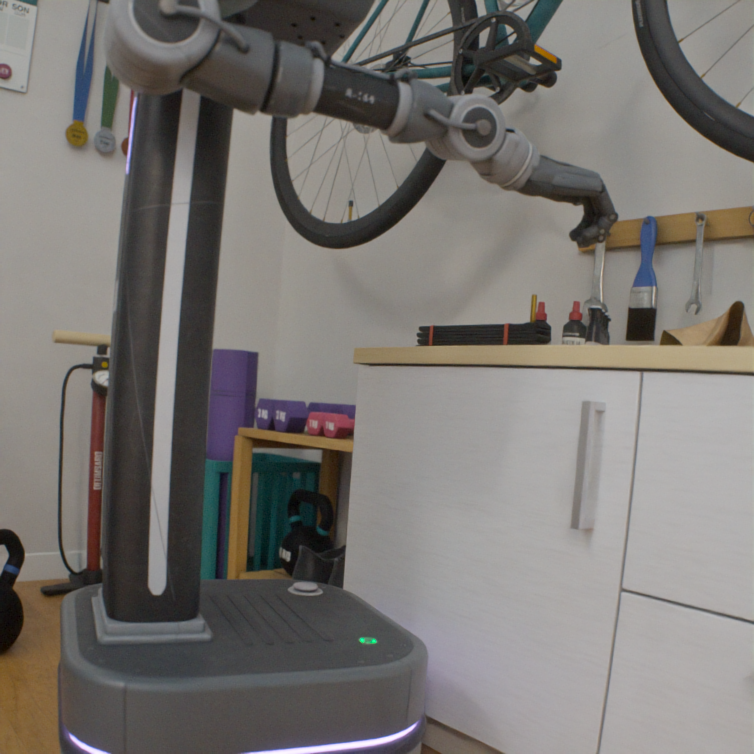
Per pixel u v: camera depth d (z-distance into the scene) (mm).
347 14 783
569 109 1411
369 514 1101
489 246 1581
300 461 2067
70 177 1754
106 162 1808
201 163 718
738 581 681
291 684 688
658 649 746
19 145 1659
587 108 1378
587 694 812
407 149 1778
